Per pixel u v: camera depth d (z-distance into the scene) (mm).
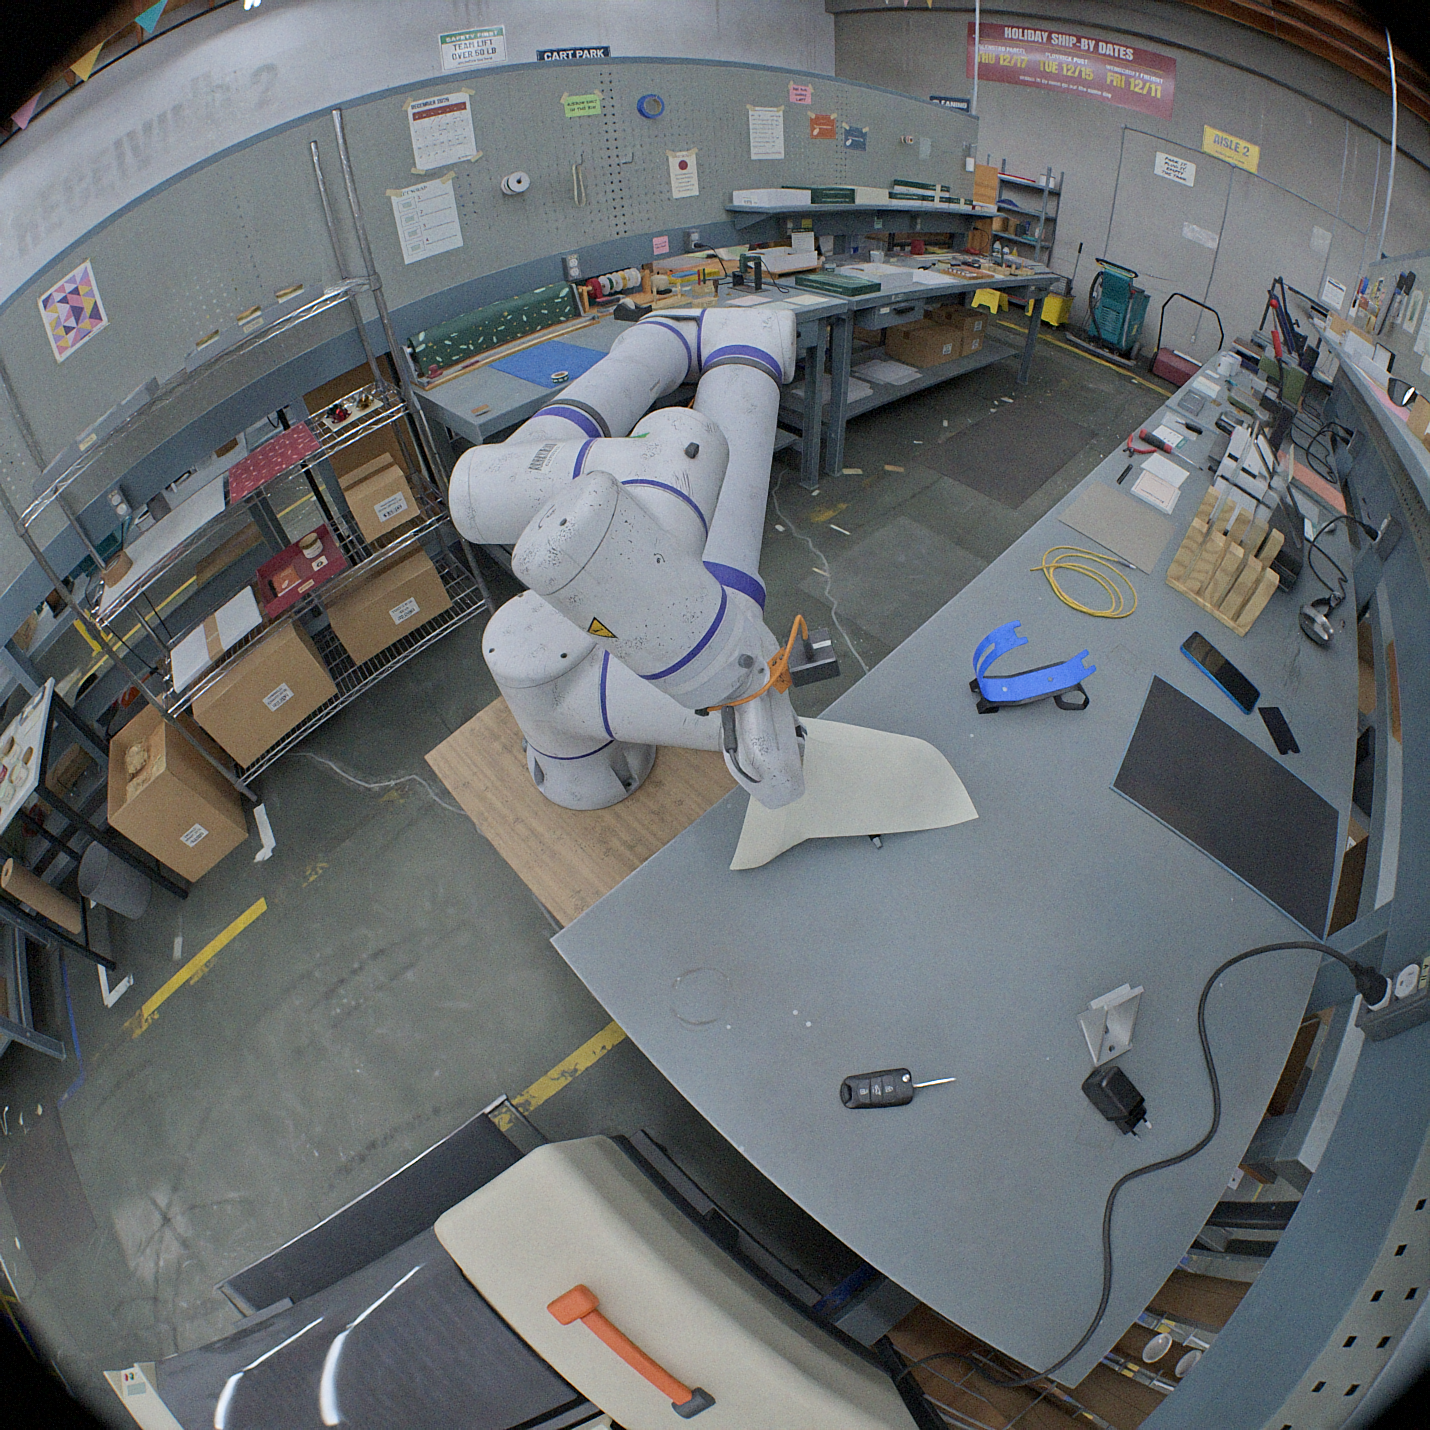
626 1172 509
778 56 3741
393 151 1004
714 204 1914
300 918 1430
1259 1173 670
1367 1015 276
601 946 553
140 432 991
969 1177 401
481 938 1425
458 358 1593
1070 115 3073
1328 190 1592
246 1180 909
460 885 1516
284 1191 921
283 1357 203
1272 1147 383
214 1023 1188
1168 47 1598
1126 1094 390
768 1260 869
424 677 1985
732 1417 244
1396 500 723
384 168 1032
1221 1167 346
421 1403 216
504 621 678
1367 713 1422
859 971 531
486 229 1434
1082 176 3581
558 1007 1321
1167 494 1036
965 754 672
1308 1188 219
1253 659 754
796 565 2256
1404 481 685
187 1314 494
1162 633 788
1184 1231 313
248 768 1762
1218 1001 461
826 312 1840
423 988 1334
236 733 1497
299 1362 205
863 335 3568
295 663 1575
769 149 1829
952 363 3109
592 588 382
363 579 1813
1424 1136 125
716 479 490
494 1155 695
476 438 1378
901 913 564
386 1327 270
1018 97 3261
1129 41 1835
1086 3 1651
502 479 469
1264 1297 155
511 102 1103
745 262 1891
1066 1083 442
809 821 579
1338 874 517
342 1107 1110
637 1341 297
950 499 2543
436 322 1562
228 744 1487
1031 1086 446
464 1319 294
